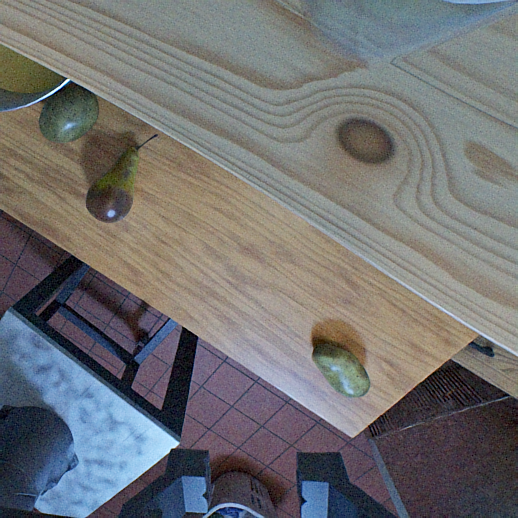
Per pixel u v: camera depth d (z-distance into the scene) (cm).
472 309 19.8
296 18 18.7
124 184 61.5
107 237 70.1
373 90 18.5
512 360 86.7
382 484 154.4
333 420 66.1
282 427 162.1
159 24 20.9
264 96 20.3
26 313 79.2
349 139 19.5
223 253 64.2
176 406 81.3
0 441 75.9
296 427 160.0
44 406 81.3
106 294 170.9
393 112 18.5
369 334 59.9
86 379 75.8
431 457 107.7
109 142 64.9
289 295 62.6
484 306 19.6
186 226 65.0
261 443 167.7
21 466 69.9
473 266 19.2
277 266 61.9
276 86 20.0
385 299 57.6
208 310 68.0
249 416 165.8
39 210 72.8
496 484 93.1
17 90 62.8
